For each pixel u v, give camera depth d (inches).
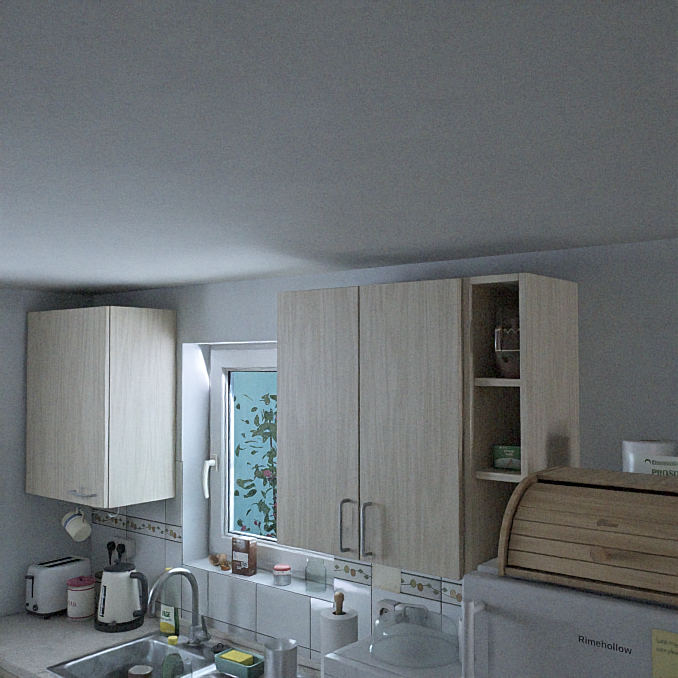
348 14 25.61
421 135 39.28
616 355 75.19
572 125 37.66
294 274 101.18
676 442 65.04
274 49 28.46
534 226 65.66
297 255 83.23
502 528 56.88
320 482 82.20
